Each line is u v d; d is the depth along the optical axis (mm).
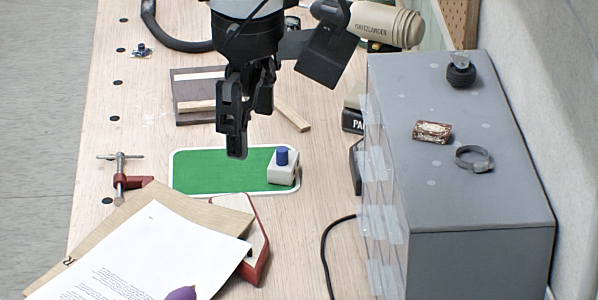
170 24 2404
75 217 1889
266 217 1887
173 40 2310
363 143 1797
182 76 2218
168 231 1837
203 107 2116
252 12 1174
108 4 2477
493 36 1700
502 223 1389
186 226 1839
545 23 1425
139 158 2008
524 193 1435
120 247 1808
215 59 2290
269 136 2074
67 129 3719
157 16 2432
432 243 1396
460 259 1413
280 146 1939
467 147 1506
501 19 1647
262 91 1346
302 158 2019
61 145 3647
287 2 1207
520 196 1431
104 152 2036
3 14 4340
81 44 4155
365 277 1768
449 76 1623
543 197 1429
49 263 3190
